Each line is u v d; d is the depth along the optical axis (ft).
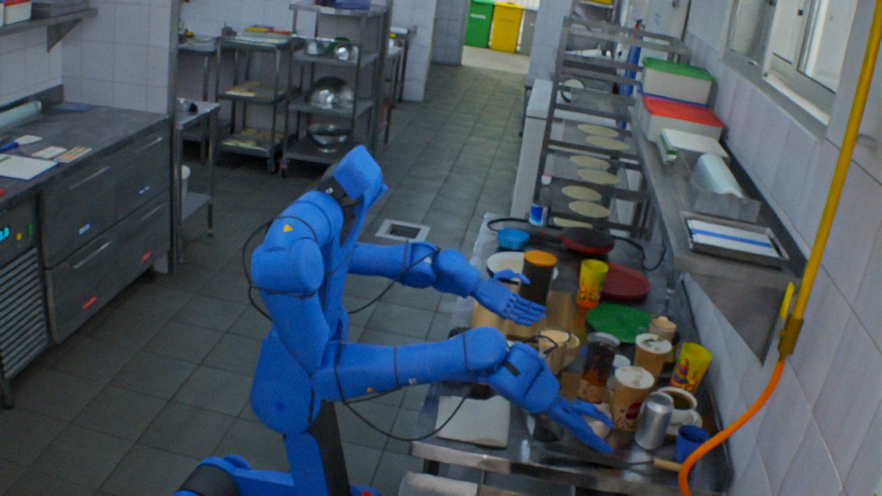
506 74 35.322
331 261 5.042
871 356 3.431
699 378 6.154
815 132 4.891
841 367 3.766
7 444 8.391
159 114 11.788
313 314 4.634
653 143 7.272
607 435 5.670
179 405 9.782
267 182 17.947
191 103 13.075
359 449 9.562
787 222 5.067
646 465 5.379
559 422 4.976
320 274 4.550
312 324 4.649
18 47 10.558
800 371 4.350
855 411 3.488
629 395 5.585
